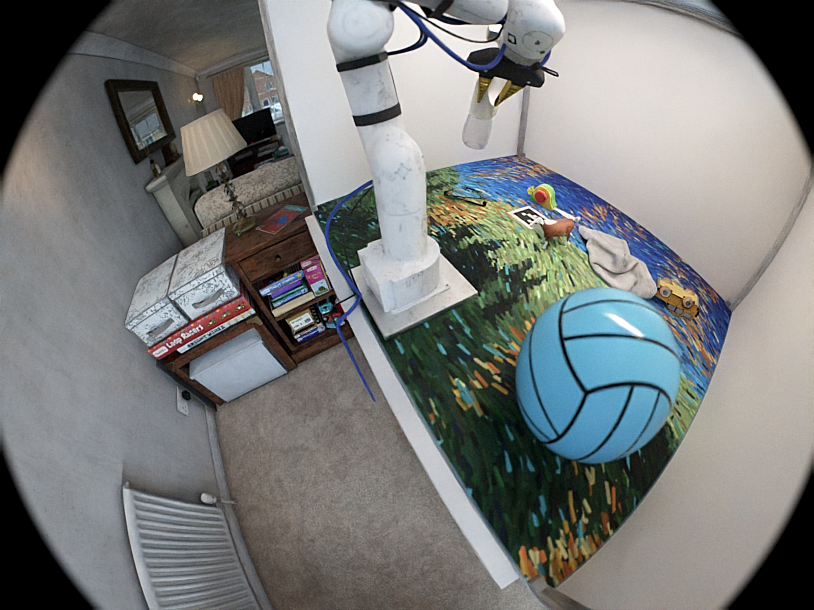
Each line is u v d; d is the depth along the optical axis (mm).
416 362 441
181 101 1972
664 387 173
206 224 1190
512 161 985
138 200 1066
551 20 173
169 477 682
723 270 432
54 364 317
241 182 1163
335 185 803
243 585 598
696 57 195
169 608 230
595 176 764
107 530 252
